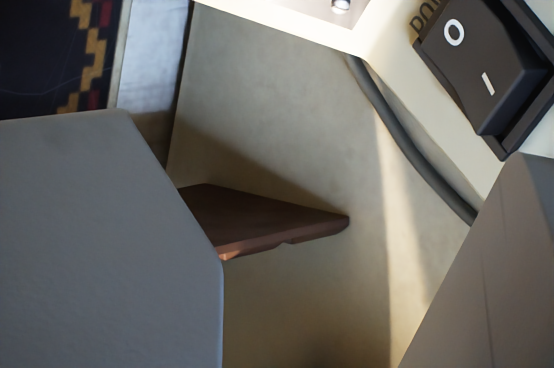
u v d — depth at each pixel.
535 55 0.306
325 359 0.443
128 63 0.470
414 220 0.404
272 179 0.450
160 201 0.126
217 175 0.472
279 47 0.438
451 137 0.334
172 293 0.116
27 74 0.447
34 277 0.115
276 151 0.447
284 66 0.438
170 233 0.122
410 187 0.403
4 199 0.123
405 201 0.406
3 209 0.121
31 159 0.128
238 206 0.441
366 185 0.417
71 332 0.110
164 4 0.468
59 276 0.115
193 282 0.118
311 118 0.432
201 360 0.110
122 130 0.134
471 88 0.316
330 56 0.421
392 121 0.400
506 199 0.150
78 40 0.453
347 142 0.421
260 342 0.468
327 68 0.423
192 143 0.480
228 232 0.409
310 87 0.430
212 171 0.474
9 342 0.108
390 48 0.342
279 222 0.419
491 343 0.146
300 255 0.445
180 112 0.483
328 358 0.442
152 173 0.129
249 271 0.467
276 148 0.446
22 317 0.111
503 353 0.142
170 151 0.491
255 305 0.467
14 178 0.125
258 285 0.464
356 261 0.426
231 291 0.476
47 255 0.117
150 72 0.478
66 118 0.135
